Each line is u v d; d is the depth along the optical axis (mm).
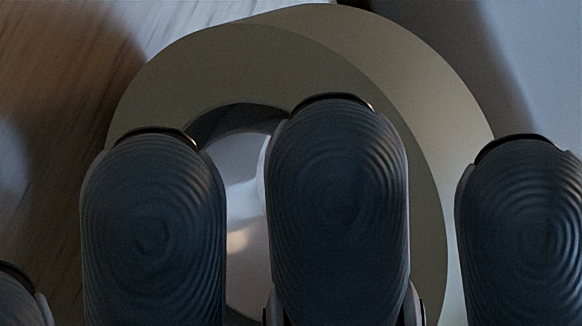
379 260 126
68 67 179
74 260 187
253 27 169
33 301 107
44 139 177
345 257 125
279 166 124
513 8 274
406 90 165
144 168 116
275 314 133
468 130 171
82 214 118
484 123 175
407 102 163
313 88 166
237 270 188
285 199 124
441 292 163
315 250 125
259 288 187
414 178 161
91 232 117
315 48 165
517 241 119
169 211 115
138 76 181
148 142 118
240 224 193
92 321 122
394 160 124
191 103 177
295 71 167
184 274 118
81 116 183
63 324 187
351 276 126
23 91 173
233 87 173
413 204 162
